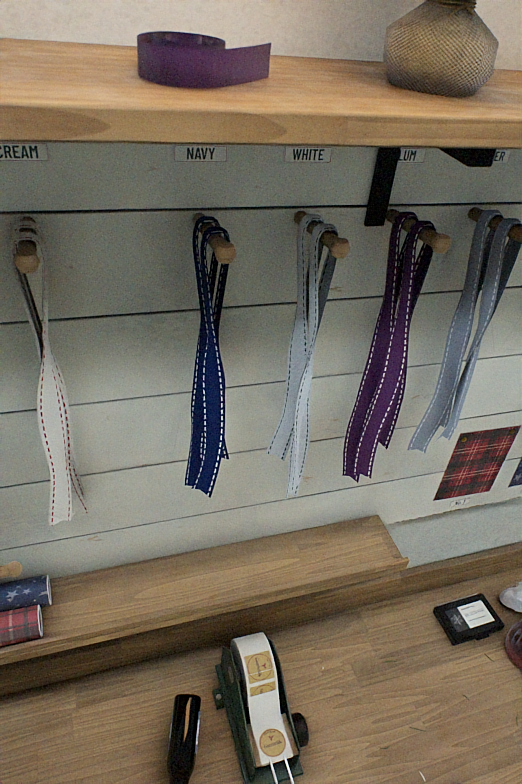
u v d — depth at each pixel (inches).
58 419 22.85
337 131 15.41
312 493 35.51
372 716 39.50
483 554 47.60
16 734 36.45
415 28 17.59
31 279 22.44
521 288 30.71
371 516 38.74
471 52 17.33
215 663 41.22
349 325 28.61
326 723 38.84
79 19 18.77
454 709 40.42
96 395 26.51
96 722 37.46
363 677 41.52
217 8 19.76
